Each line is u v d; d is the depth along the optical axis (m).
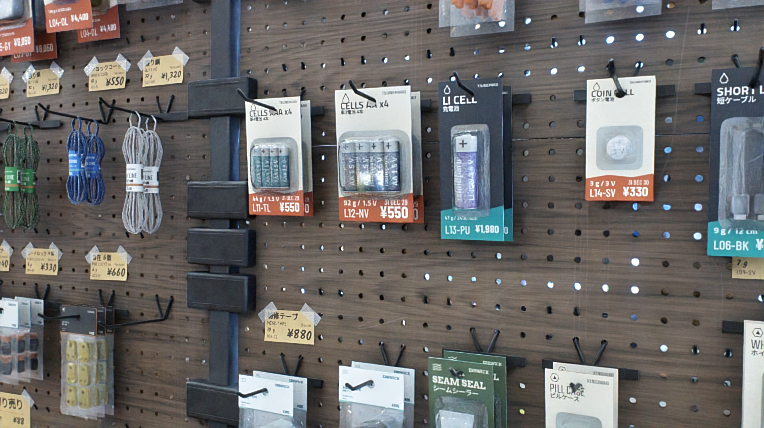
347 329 0.717
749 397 0.517
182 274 0.815
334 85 0.719
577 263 0.611
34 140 0.928
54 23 0.821
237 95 0.753
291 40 0.742
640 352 0.589
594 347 0.606
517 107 0.633
